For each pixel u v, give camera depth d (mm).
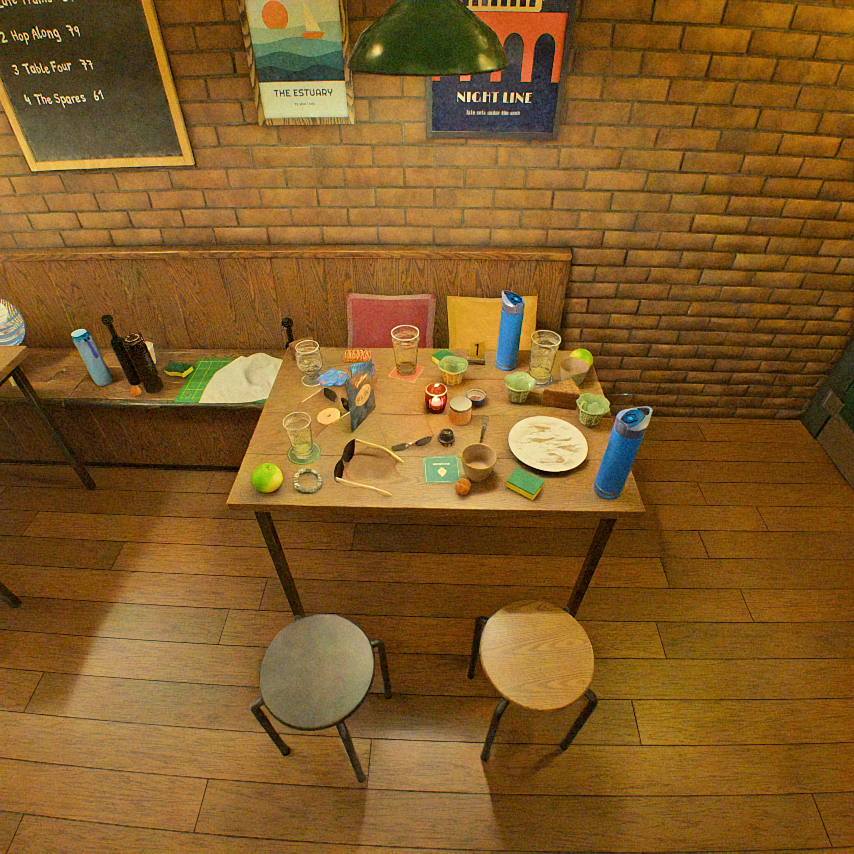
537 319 2171
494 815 1387
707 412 2588
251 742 1526
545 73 1617
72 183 1911
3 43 1581
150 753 1497
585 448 1375
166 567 1982
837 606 1830
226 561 2004
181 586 1921
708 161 1782
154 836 1342
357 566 1988
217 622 1815
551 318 2166
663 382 2475
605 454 1208
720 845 1317
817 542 2042
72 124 1757
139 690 1635
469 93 1667
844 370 2294
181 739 1529
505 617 1357
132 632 1783
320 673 1250
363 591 1908
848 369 2270
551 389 1491
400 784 1445
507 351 1615
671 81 1624
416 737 1539
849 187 1809
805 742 1498
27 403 2043
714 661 1696
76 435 2204
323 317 2203
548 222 1964
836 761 1454
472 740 1532
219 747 1514
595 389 1596
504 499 1274
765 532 2084
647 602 1863
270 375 2124
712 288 2120
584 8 1500
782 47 1532
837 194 1829
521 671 1251
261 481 1247
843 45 1513
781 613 1817
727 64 1576
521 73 1620
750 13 1479
